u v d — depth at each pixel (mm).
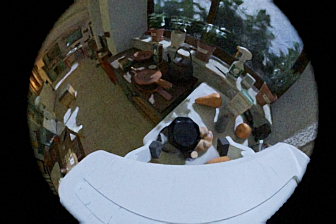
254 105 344
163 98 440
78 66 1960
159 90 450
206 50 402
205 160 248
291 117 145
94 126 1016
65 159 330
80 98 1226
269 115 321
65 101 912
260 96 325
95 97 1287
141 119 1192
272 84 247
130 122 1148
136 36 722
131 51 722
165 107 414
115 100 1304
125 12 391
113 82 1379
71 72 1762
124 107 1257
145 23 656
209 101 325
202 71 507
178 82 484
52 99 860
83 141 846
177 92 470
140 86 437
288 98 197
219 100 307
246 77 367
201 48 408
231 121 335
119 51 716
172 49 518
